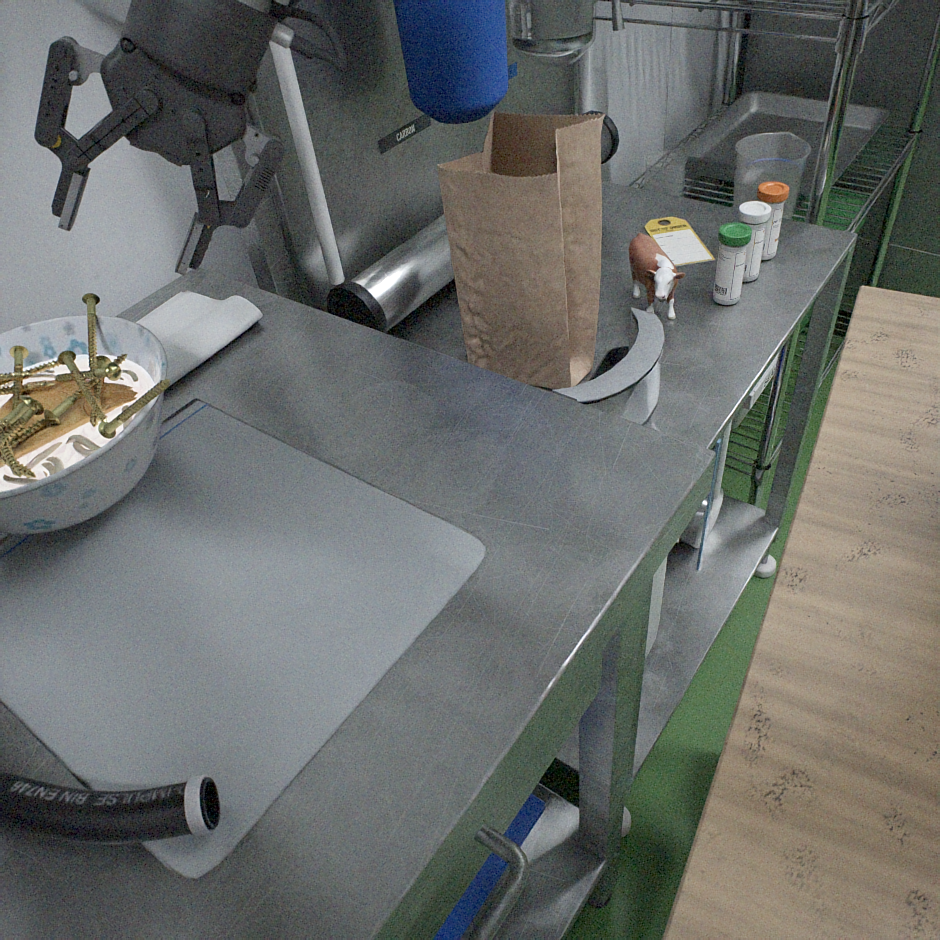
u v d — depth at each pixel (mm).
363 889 350
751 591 1486
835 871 340
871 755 375
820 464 517
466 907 925
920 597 436
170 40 408
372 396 609
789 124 1616
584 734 767
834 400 561
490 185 678
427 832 365
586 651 441
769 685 408
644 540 478
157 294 762
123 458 493
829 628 428
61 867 370
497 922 432
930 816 352
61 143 448
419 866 355
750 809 364
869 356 592
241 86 441
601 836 917
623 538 481
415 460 551
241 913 347
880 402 554
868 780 367
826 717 392
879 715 389
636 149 1562
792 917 329
